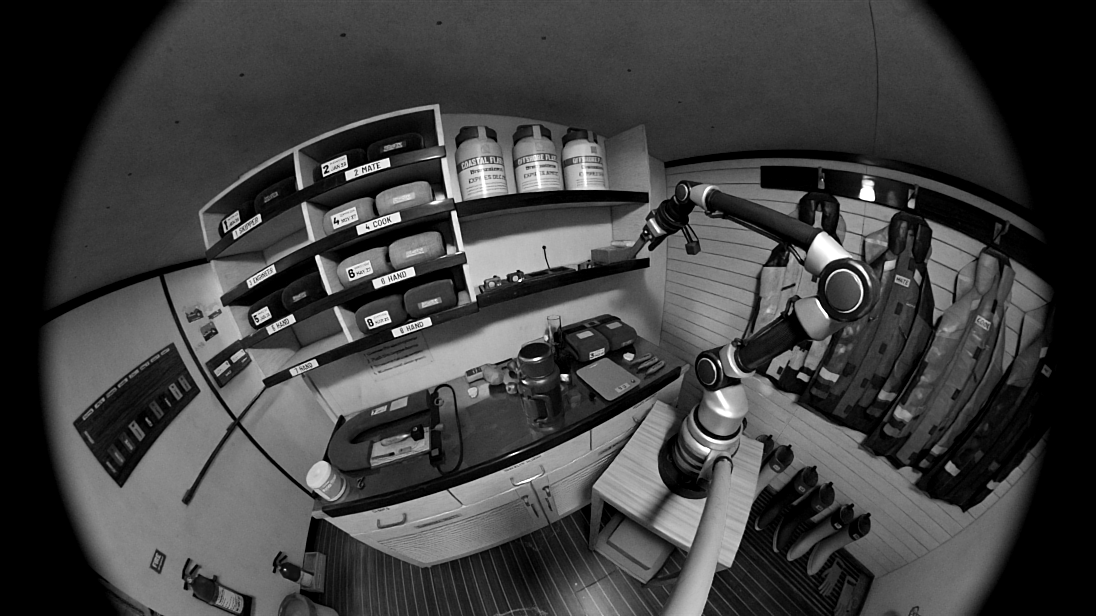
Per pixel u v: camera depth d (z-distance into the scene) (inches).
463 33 8.00
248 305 13.94
